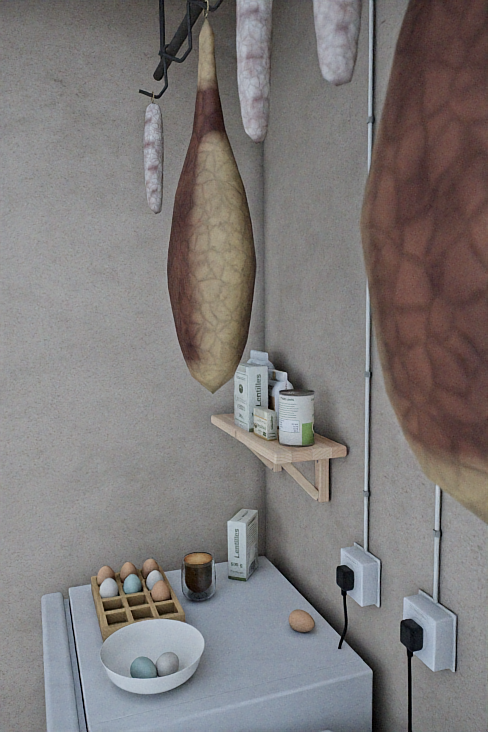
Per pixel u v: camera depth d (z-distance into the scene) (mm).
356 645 1238
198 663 1071
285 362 1519
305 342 1405
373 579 1136
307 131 1346
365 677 1111
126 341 1520
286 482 1547
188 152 889
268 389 1413
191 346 874
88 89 1433
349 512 1243
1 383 1428
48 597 1413
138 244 1508
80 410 1497
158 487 1584
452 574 940
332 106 1233
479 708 898
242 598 1391
